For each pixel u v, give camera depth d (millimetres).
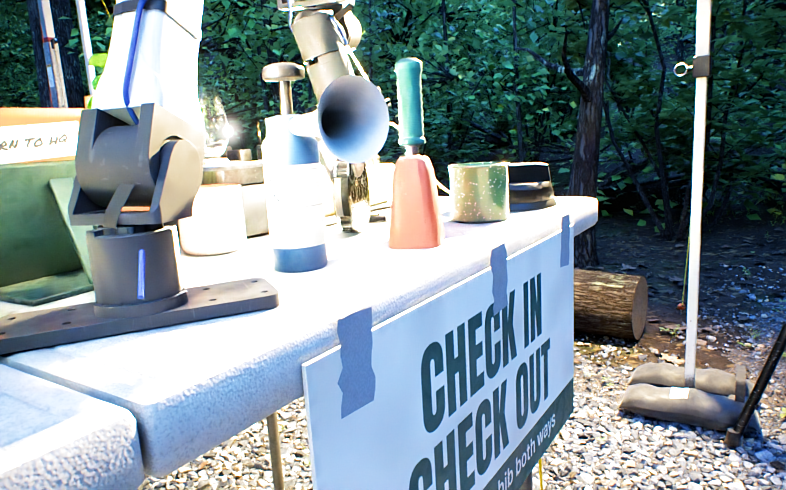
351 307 436
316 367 394
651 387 1749
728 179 4306
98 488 274
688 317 1723
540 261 760
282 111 564
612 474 1466
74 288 539
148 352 370
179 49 449
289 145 547
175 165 418
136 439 290
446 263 571
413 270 552
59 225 588
